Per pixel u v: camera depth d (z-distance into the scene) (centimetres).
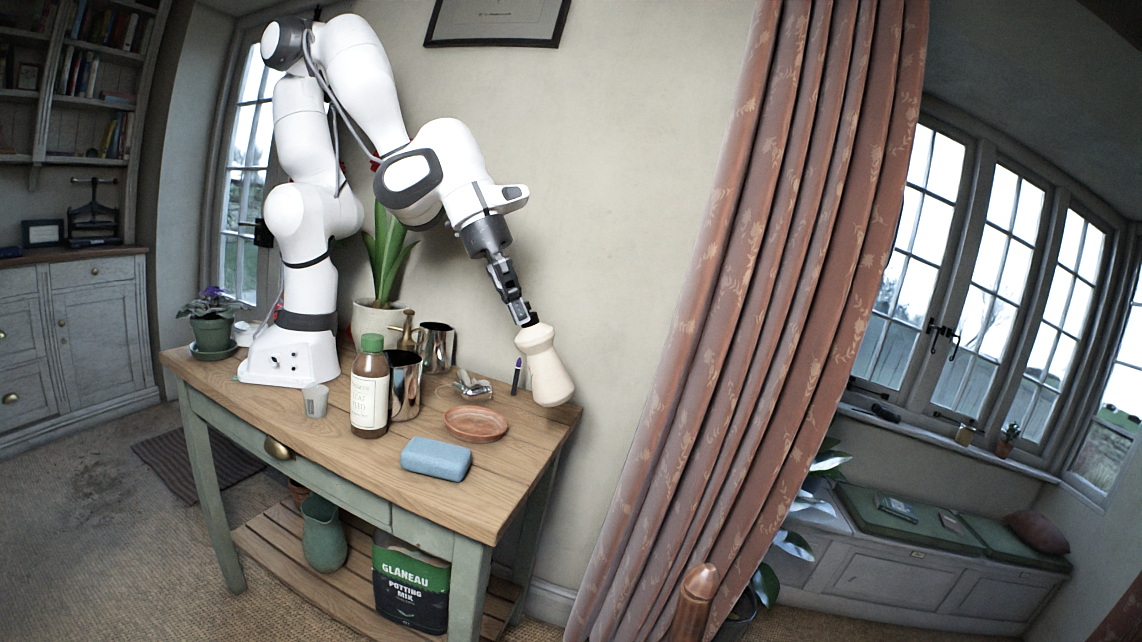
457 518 48.6
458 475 54.3
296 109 55.0
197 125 129.4
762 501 76.9
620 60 74.2
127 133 106.0
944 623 122.8
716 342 73.0
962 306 138.0
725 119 72.8
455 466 54.0
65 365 98.8
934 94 113.3
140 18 84.8
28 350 80.0
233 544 85.4
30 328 79.8
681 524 84.4
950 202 129.0
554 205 86.3
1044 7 42.8
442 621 80.9
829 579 132.2
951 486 151.5
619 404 94.4
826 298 67.4
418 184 52.0
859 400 157.9
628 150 79.4
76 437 104.6
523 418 80.9
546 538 109.7
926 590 122.7
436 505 49.5
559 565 111.3
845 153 56.0
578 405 97.0
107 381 122.3
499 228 57.2
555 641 110.0
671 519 90.8
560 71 77.8
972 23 66.6
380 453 56.8
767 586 96.7
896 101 53.5
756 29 55.0
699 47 69.5
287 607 91.7
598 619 108.1
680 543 83.7
